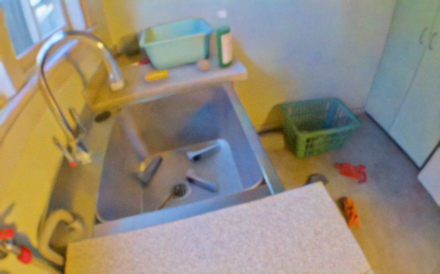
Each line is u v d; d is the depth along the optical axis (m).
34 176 0.359
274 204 0.434
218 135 0.955
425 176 1.483
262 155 0.552
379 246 1.244
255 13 1.202
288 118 1.607
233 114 0.722
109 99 0.725
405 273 1.101
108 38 0.963
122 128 0.729
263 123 1.918
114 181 0.576
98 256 0.342
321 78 1.738
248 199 0.465
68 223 0.390
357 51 1.622
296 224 0.403
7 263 0.206
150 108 0.761
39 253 0.310
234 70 0.843
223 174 0.841
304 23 1.335
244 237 0.386
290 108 1.885
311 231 0.393
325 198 0.442
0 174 0.236
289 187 1.575
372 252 1.221
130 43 1.087
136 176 0.772
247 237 0.386
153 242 0.373
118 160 0.640
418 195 1.498
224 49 0.795
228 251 0.368
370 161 1.749
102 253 0.347
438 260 1.122
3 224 0.227
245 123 0.638
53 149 0.455
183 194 0.775
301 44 1.455
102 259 0.339
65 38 0.307
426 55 1.246
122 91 0.761
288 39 1.400
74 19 0.622
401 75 1.549
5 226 0.231
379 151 1.833
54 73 0.456
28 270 0.257
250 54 1.409
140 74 0.858
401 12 1.299
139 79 0.823
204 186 0.784
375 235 1.299
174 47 0.807
